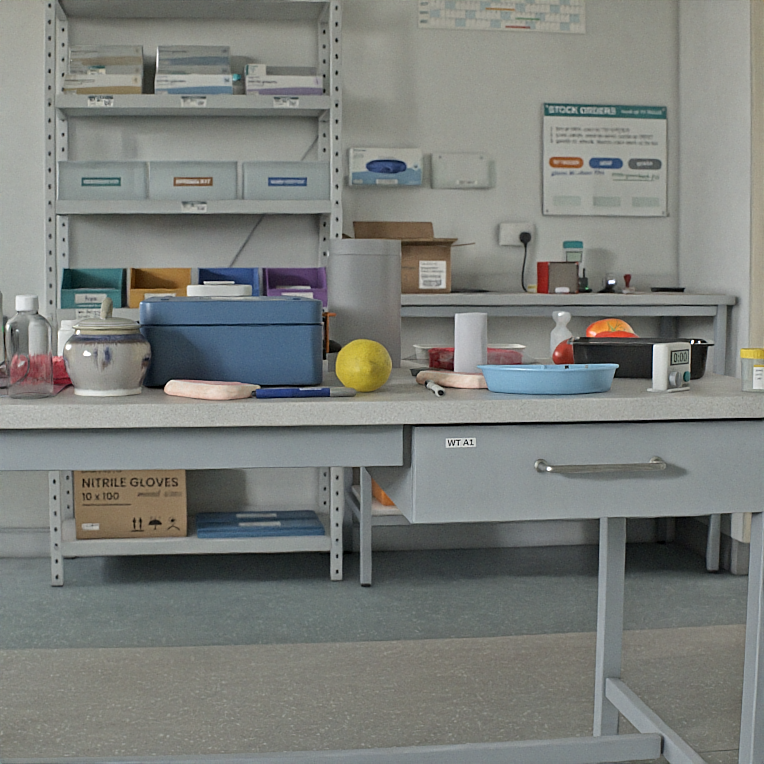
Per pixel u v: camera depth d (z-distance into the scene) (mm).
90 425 1498
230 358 1704
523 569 3907
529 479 1588
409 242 3694
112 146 4023
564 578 3782
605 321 2230
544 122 4142
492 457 1581
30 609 3431
